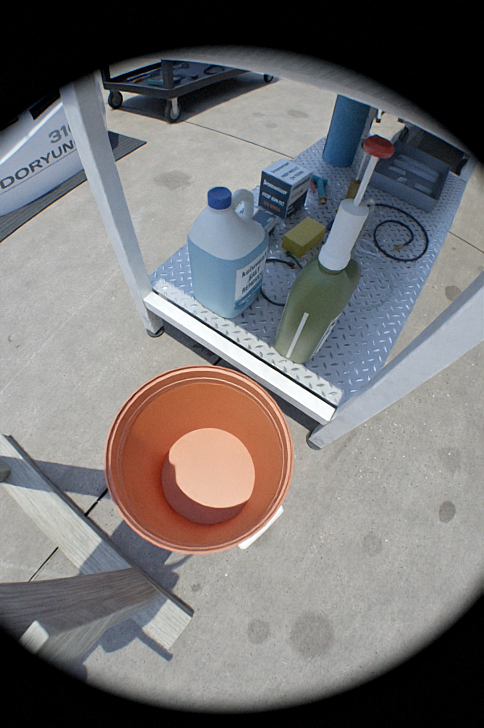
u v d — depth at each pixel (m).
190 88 1.494
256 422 0.616
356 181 0.754
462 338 0.293
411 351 0.361
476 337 0.280
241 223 0.561
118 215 0.561
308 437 0.822
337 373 0.695
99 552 0.665
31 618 0.277
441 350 0.323
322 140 1.175
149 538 0.399
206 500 0.755
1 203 1.175
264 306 0.775
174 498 0.755
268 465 0.612
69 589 0.393
